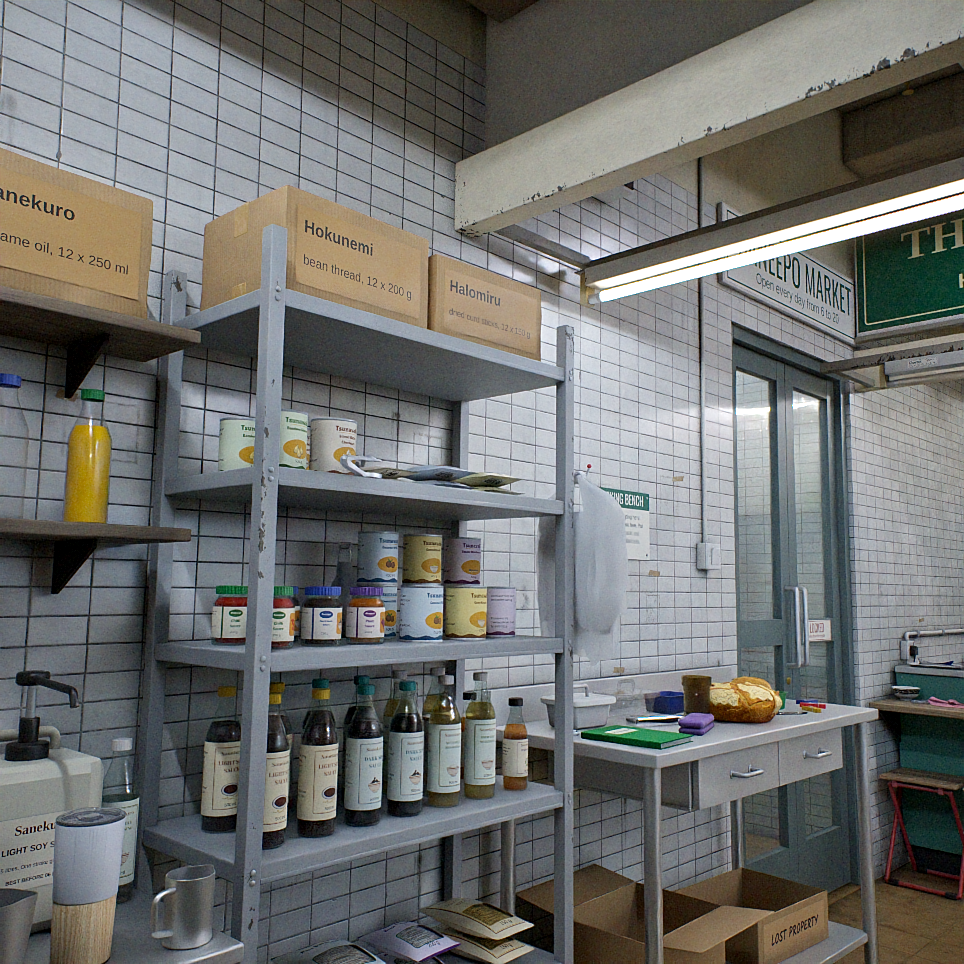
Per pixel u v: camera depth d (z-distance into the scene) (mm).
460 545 2060
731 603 3250
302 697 1933
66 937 1226
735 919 2203
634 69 2097
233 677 1821
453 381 2071
